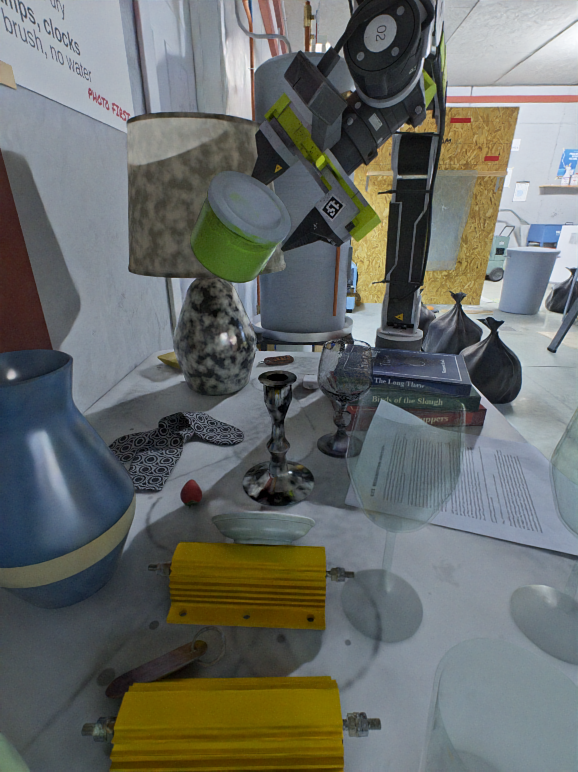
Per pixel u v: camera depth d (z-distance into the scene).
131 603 0.329
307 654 0.292
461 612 0.323
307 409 0.661
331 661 0.287
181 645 0.297
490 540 0.396
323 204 0.409
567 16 4.050
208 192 0.404
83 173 0.641
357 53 0.322
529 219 6.940
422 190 0.610
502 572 0.360
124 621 0.315
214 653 0.292
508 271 4.521
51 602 0.314
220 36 1.515
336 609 0.325
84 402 0.659
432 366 0.632
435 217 4.662
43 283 0.551
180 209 0.525
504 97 6.198
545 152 6.514
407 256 0.686
